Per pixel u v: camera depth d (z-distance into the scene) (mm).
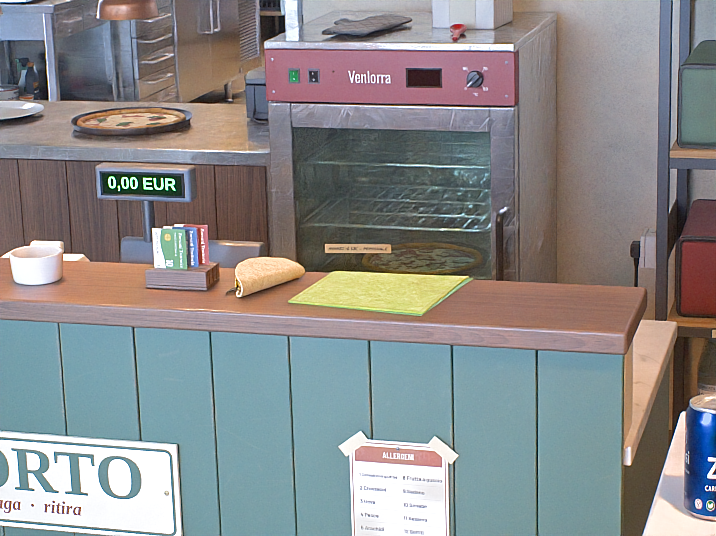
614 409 2539
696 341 4904
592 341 2476
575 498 2590
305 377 2658
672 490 1938
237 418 2707
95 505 2805
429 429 2626
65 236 5053
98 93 9429
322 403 2661
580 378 2540
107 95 9351
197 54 10120
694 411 1838
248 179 4854
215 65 10407
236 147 4885
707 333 4373
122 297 2704
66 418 2789
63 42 9408
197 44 10113
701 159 4266
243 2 10904
